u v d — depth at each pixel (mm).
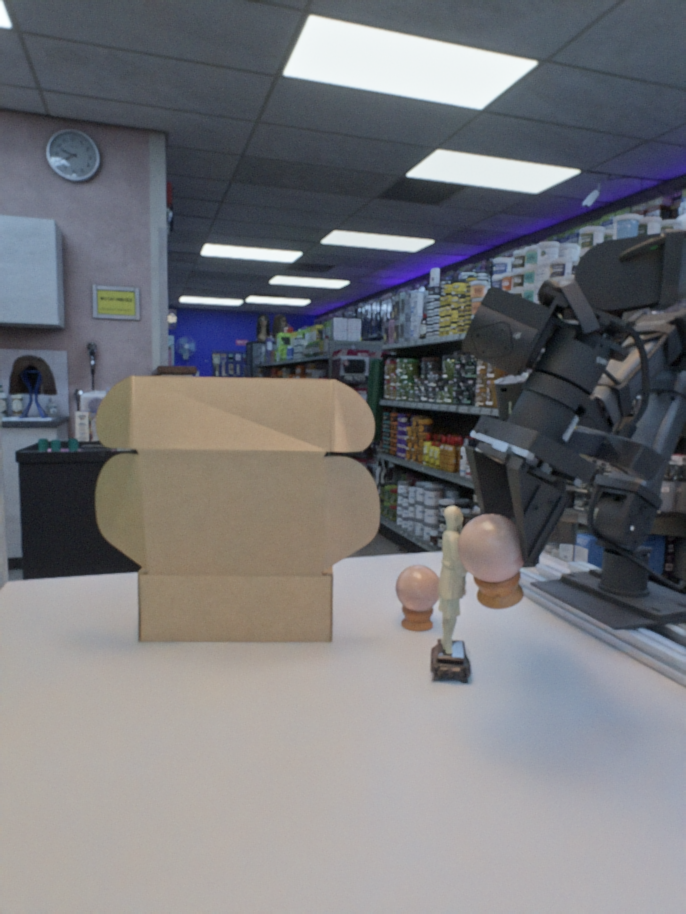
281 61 3124
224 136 4098
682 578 2539
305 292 11028
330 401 751
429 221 6111
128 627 851
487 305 565
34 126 3813
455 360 3502
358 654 779
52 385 3693
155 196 4066
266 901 405
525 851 453
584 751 580
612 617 822
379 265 8406
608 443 576
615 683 715
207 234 6810
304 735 597
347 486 784
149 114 3782
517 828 477
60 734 591
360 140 4121
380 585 1050
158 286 4134
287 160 4516
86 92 3509
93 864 433
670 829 479
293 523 777
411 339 4085
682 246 505
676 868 440
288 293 11173
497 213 5773
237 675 717
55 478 2160
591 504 889
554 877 430
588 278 543
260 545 785
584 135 3979
